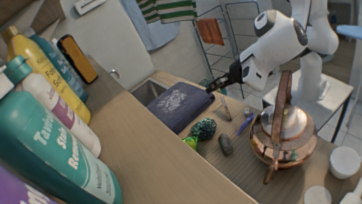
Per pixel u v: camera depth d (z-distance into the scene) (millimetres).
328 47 552
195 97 827
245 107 732
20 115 88
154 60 1881
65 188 109
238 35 2238
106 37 1100
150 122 243
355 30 788
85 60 490
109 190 145
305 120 382
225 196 129
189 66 2173
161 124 230
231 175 532
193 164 165
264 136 421
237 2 1807
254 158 543
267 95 962
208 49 2248
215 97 863
